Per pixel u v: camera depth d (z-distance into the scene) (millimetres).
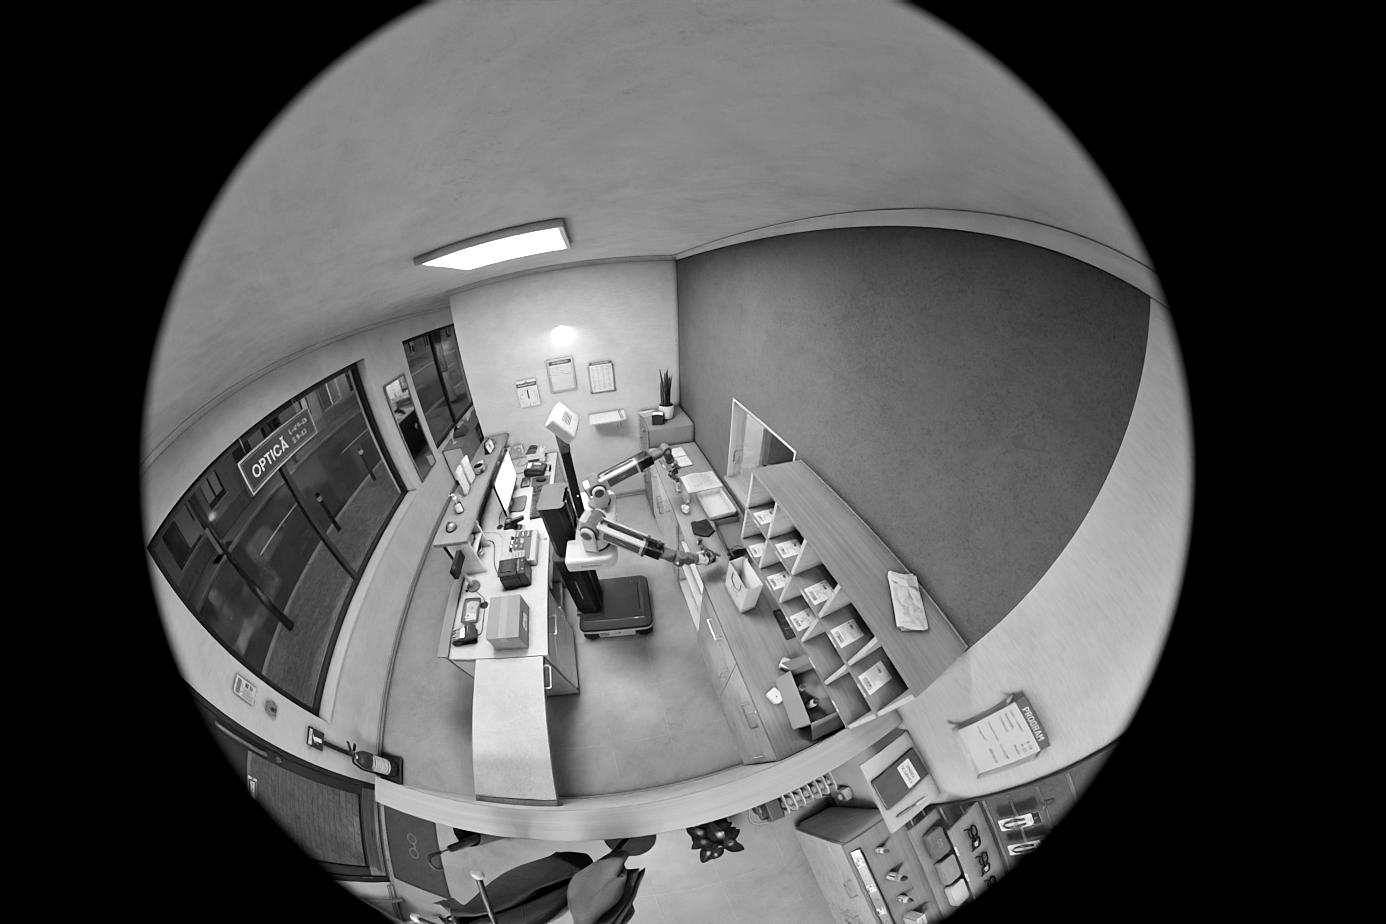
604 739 1465
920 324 562
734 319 1621
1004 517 404
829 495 1067
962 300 410
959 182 181
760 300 1310
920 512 683
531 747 903
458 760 1113
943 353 519
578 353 2620
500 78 89
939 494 611
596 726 1543
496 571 1787
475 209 485
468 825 352
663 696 1748
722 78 141
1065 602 193
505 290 2109
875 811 531
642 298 2482
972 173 133
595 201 663
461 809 399
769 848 719
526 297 2203
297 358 985
